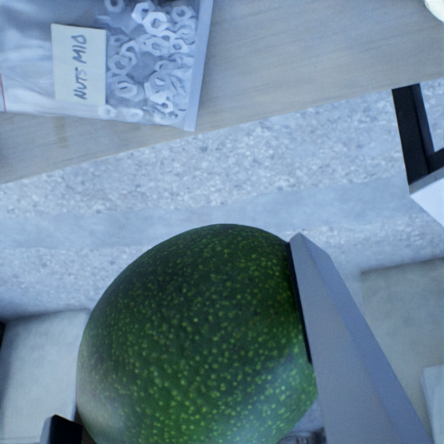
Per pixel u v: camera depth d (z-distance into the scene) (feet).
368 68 1.723
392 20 1.603
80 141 1.971
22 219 6.524
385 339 6.478
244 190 6.077
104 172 5.957
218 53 1.707
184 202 6.238
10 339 7.905
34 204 6.339
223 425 0.474
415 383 6.114
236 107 1.848
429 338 6.317
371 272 6.962
